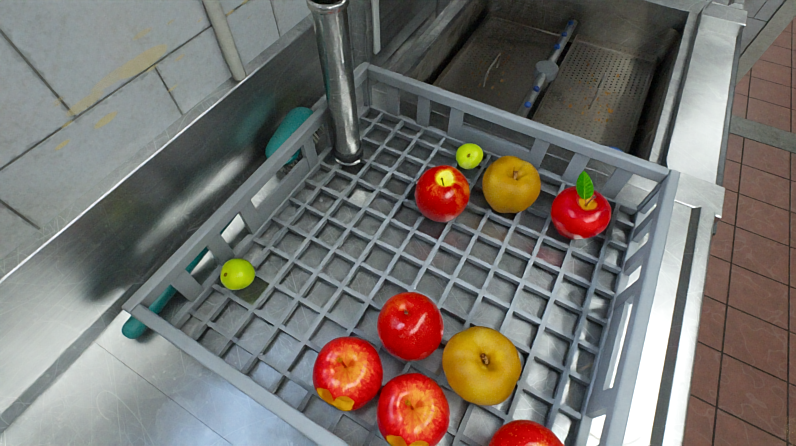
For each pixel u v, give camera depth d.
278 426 0.450
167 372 0.483
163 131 0.502
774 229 1.652
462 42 1.082
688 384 0.464
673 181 0.518
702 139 0.740
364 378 0.402
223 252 0.529
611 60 1.054
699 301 0.521
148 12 0.428
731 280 1.524
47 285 0.431
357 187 0.641
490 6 1.148
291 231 0.589
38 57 0.359
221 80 0.552
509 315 0.507
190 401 0.465
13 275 0.396
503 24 1.151
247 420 0.453
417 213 0.612
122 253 0.499
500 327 0.512
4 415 0.448
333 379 0.400
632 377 0.383
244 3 0.534
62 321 0.465
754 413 1.266
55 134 0.398
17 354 0.434
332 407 0.460
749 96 2.119
